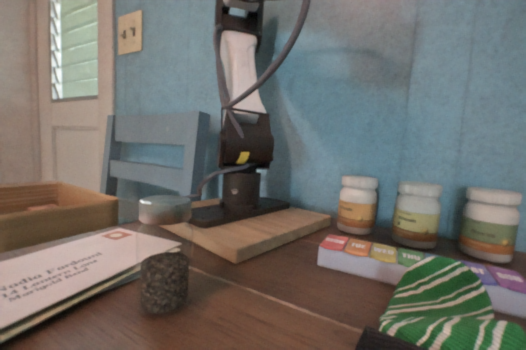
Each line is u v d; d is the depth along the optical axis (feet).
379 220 1.556
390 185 1.514
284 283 0.815
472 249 1.100
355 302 0.730
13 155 4.775
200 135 1.897
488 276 0.748
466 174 1.331
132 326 0.588
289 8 1.748
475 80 1.288
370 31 1.511
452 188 1.367
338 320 0.649
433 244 1.165
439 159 1.385
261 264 0.939
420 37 1.391
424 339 0.472
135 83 2.603
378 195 1.550
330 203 1.699
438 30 1.349
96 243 0.948
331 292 0.776
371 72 1.524
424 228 1.145
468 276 0.722
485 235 1.062
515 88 1.215
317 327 0.619
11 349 0.501
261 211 1.384
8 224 1.194
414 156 1.443
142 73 2.540
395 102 1.472
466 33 1.292
